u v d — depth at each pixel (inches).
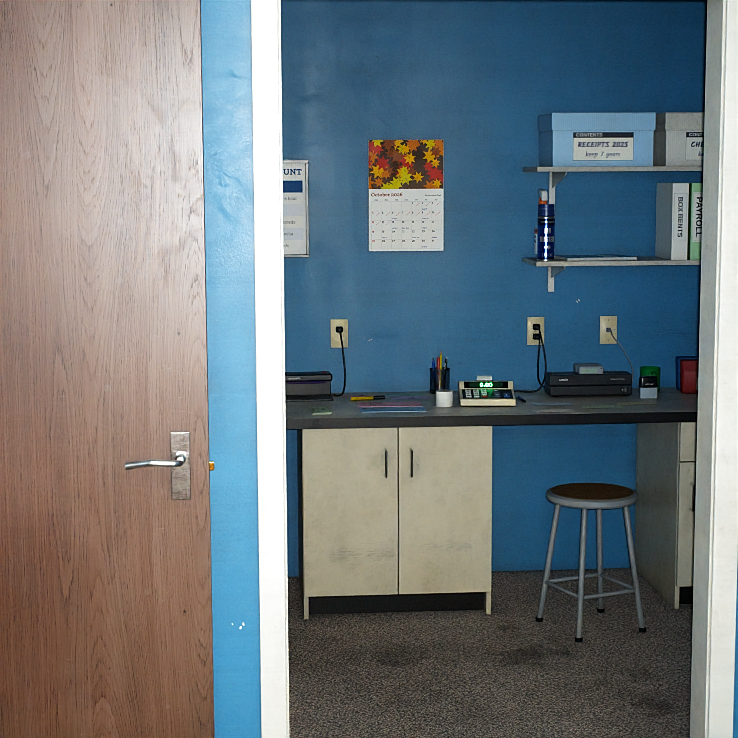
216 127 131.44
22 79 124.07
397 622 217.18
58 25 123.74
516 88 234.98
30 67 124.00
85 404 127.95
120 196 125.93
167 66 124.87
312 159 233.87
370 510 216.66
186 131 125.68
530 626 214.95
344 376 233.45
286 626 137.71
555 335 240.56
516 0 233.23
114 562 129.91
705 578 141.41
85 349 127.34
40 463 128.29
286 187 233.68
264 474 135.28
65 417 127.95
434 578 218.73
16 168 124.96
